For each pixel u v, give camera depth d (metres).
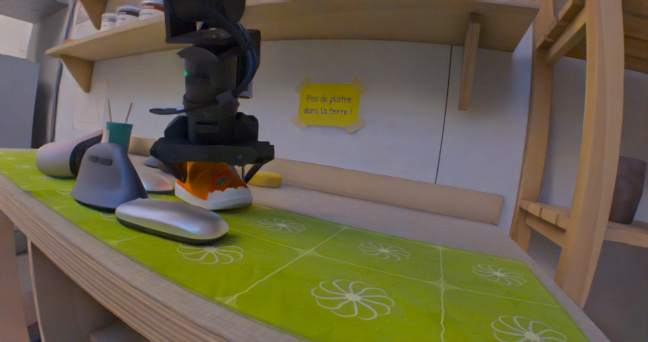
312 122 0.713
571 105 0.495
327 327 0.153
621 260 0.455
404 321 0.167
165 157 0.312
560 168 0.511
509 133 0.551
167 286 0.167
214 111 0.306
